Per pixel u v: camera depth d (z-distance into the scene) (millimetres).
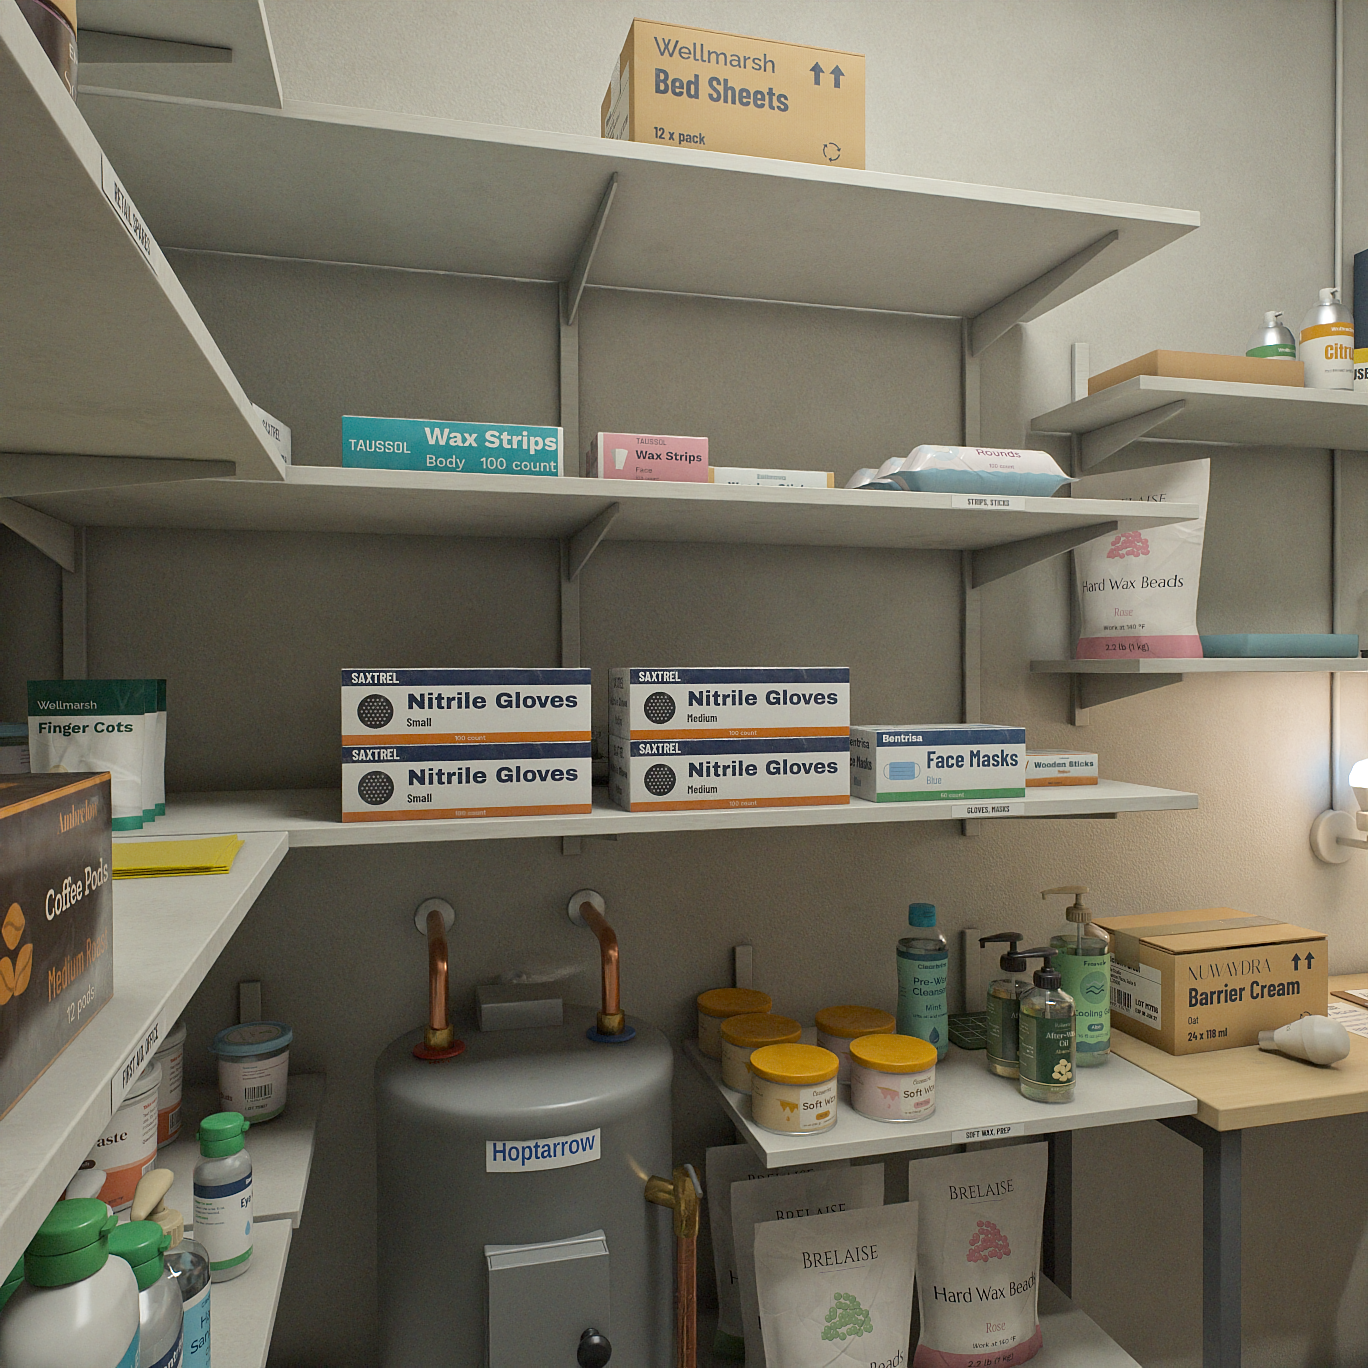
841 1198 1315
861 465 1537
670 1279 1224
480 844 1407
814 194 1153
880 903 1552
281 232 1249
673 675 1112
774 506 1139
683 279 1403
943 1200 1347
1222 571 1694
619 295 1445
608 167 1090
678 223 1227
